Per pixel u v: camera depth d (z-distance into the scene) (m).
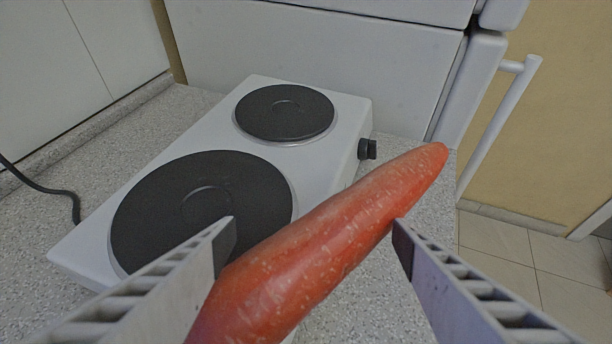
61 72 0.444
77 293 0.313
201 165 0.345
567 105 1.072
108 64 0.509
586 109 1.059
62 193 0.402
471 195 1.491
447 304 0.080
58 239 0.358
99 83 0.503
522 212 1.450
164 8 0.597
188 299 0.089
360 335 0.293
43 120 0.438
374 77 0.506
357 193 0.136
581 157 1.177
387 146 0.508
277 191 0.320
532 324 0.065
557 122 1.122
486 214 1.522
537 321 0.064
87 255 0.270
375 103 0.538
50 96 0.438
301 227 0.126
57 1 0.415
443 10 0.407
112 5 0.489
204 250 0.101
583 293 1.259
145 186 0.319
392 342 0.290
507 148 1.260
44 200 0.400
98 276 0.257
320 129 0.404
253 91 0.470
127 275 0.254
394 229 0.131
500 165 1.324
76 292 0.314
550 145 1.188
